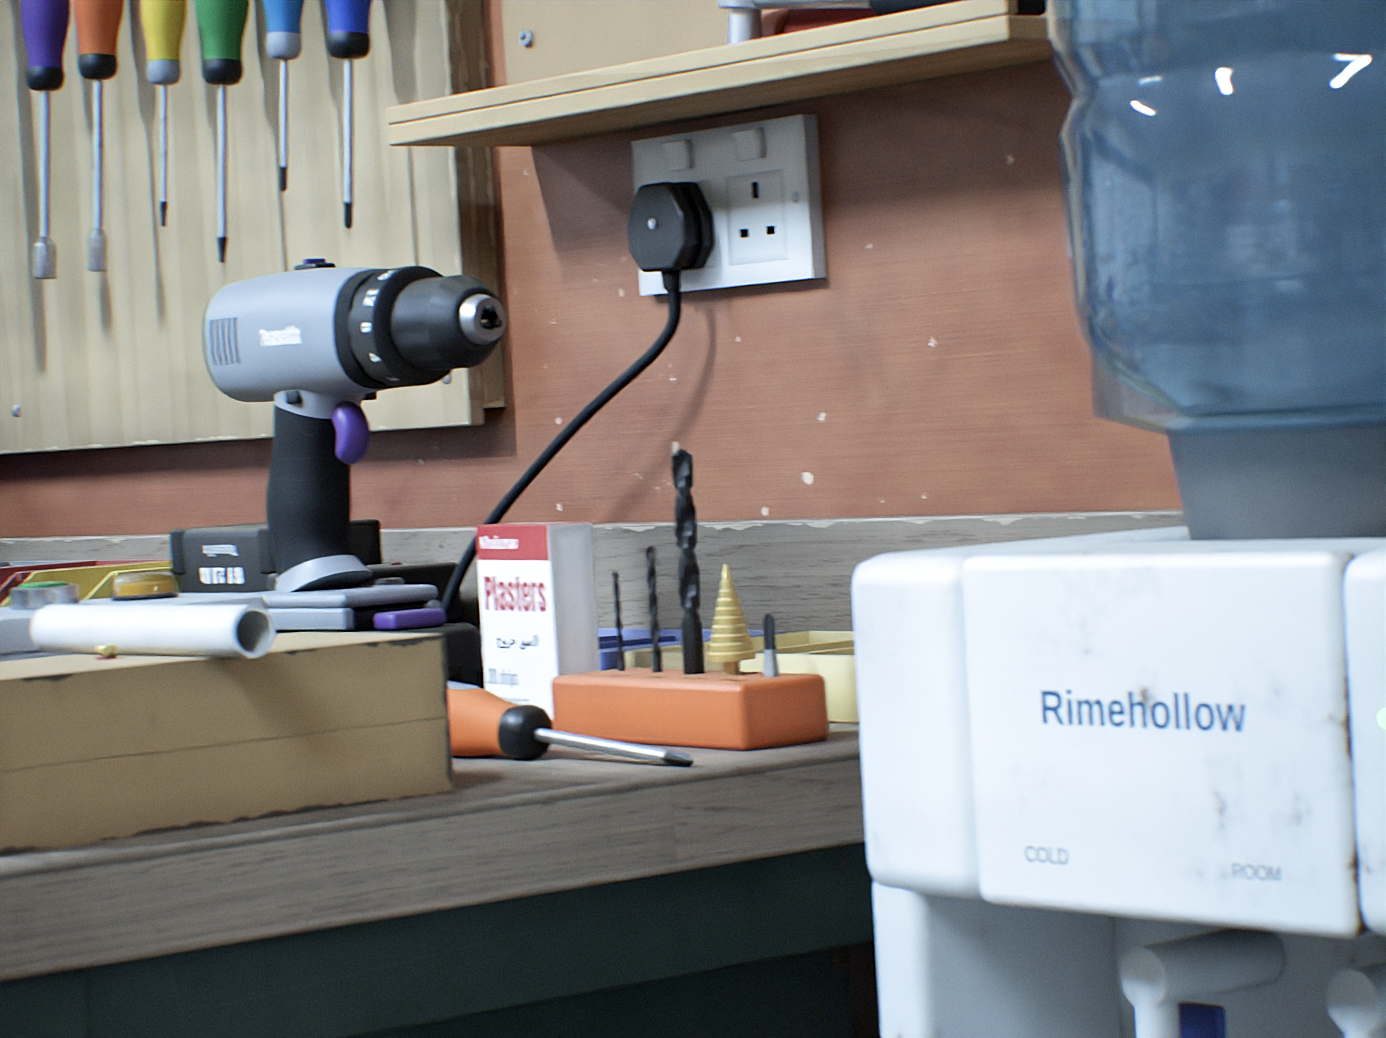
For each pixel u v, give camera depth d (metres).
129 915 1.305
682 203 1.934
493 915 1.452
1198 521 1.335
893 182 1.844
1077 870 1.278
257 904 1.340
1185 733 1.234
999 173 1.783
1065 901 1.285
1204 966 1.324
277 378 1.819
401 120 2.007
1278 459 1.283
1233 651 1.214
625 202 2.016
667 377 1.997
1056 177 1.753
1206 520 1.326
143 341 2.374
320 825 1.360
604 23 1.996
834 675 1.669
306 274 1.810
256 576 2.093
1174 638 1.235
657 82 1.829
